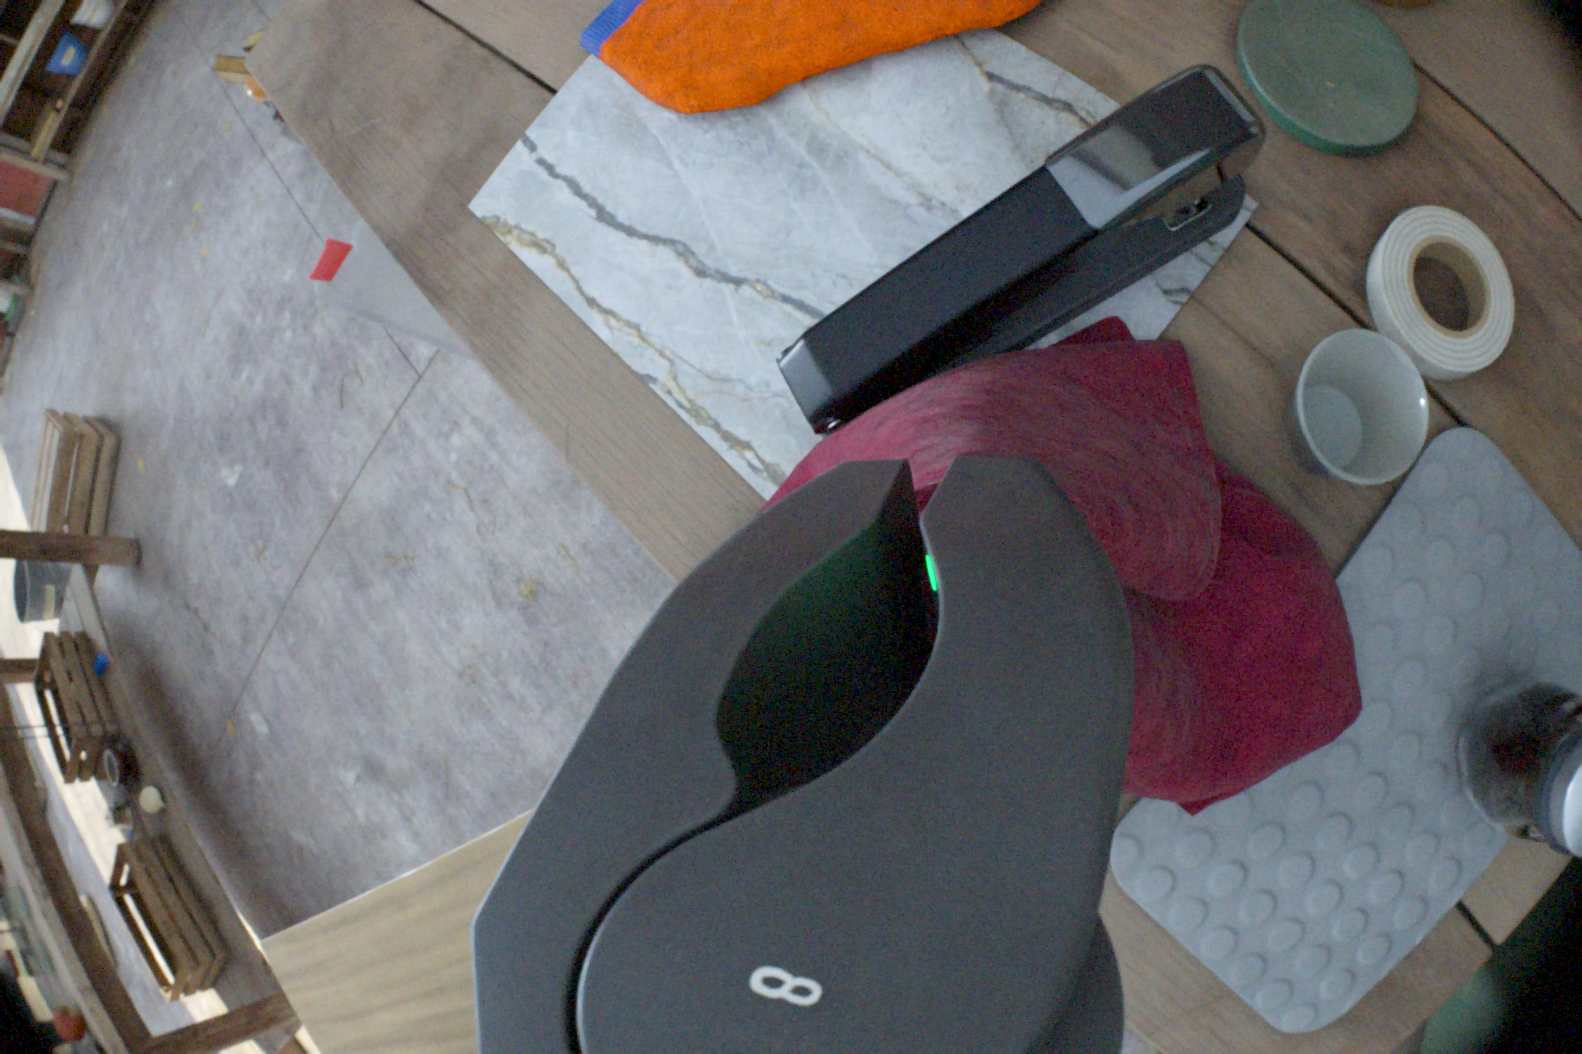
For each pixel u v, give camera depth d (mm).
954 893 69
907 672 148
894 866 74
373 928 455
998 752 81
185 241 2129
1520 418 232
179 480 1976
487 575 1485
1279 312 278
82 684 1689
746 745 105
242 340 1896
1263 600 235
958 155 330
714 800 85
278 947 497
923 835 76
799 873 76
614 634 1374
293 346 1792
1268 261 281
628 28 383
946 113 334
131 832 1682
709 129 376
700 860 79
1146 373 270
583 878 80
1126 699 83
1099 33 313
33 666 1880
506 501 1483
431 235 441
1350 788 244
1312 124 264
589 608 1396
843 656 129
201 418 1949
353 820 1589
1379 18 250
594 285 390
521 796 1419
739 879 76
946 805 78
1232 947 253
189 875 1544
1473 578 233
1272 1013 239
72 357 2500
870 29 333
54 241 2859
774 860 77
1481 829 215
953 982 62
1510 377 235
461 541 1516
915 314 275
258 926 1738
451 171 441
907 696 150
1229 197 274
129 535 2104
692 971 69
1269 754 233
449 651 1507
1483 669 226
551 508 1444
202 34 2397
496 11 449
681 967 69
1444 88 249
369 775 1574
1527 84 227
